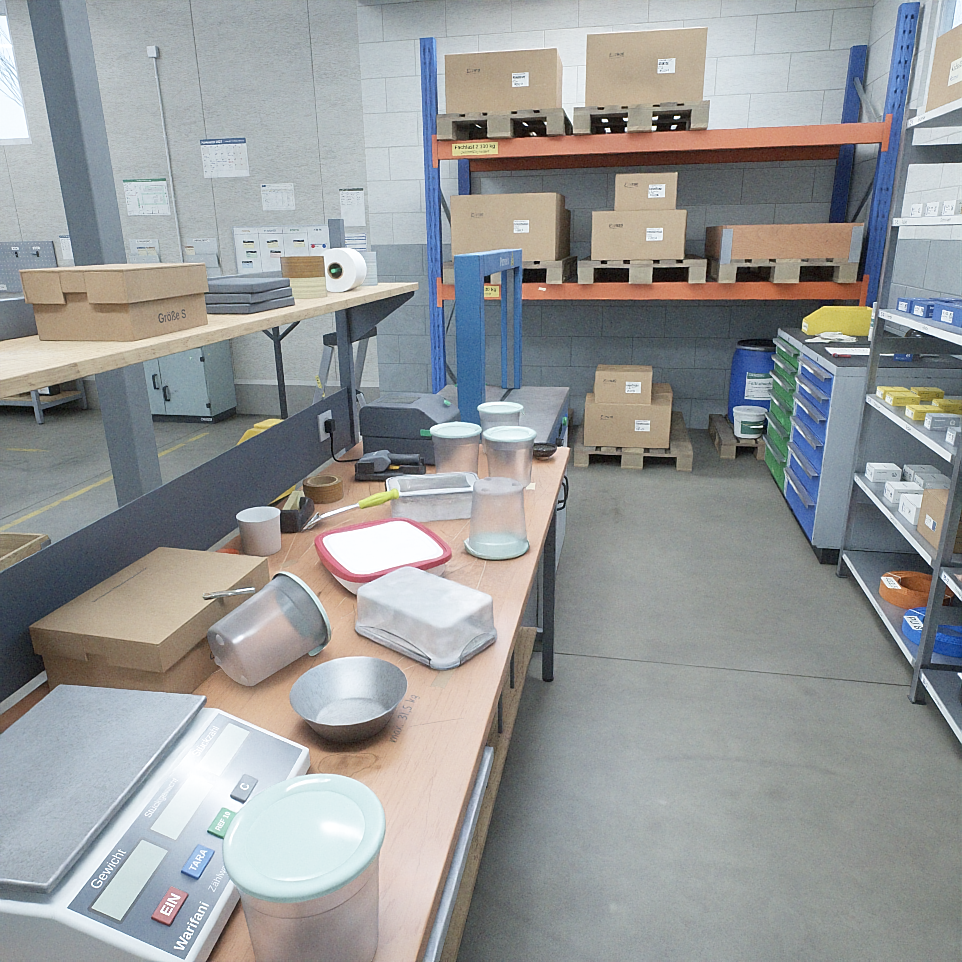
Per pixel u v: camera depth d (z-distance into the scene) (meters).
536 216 4.756
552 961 1.661
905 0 4.396
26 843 0.734
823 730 2.410
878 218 4.437
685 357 5.972
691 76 4.374
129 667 1.098
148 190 6.434
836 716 2.478
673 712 2.513
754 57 5.240
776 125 5.343
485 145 4.750
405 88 5.765
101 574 1.354
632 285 4.837
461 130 5.135
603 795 2.148
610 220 4.674
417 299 6.263
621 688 2.651
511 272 3.346
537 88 4.534
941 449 2.403
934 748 2.317
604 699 2.590
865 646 2.890
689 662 2.803
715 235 4.937
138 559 1.457
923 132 4.021
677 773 2.230
